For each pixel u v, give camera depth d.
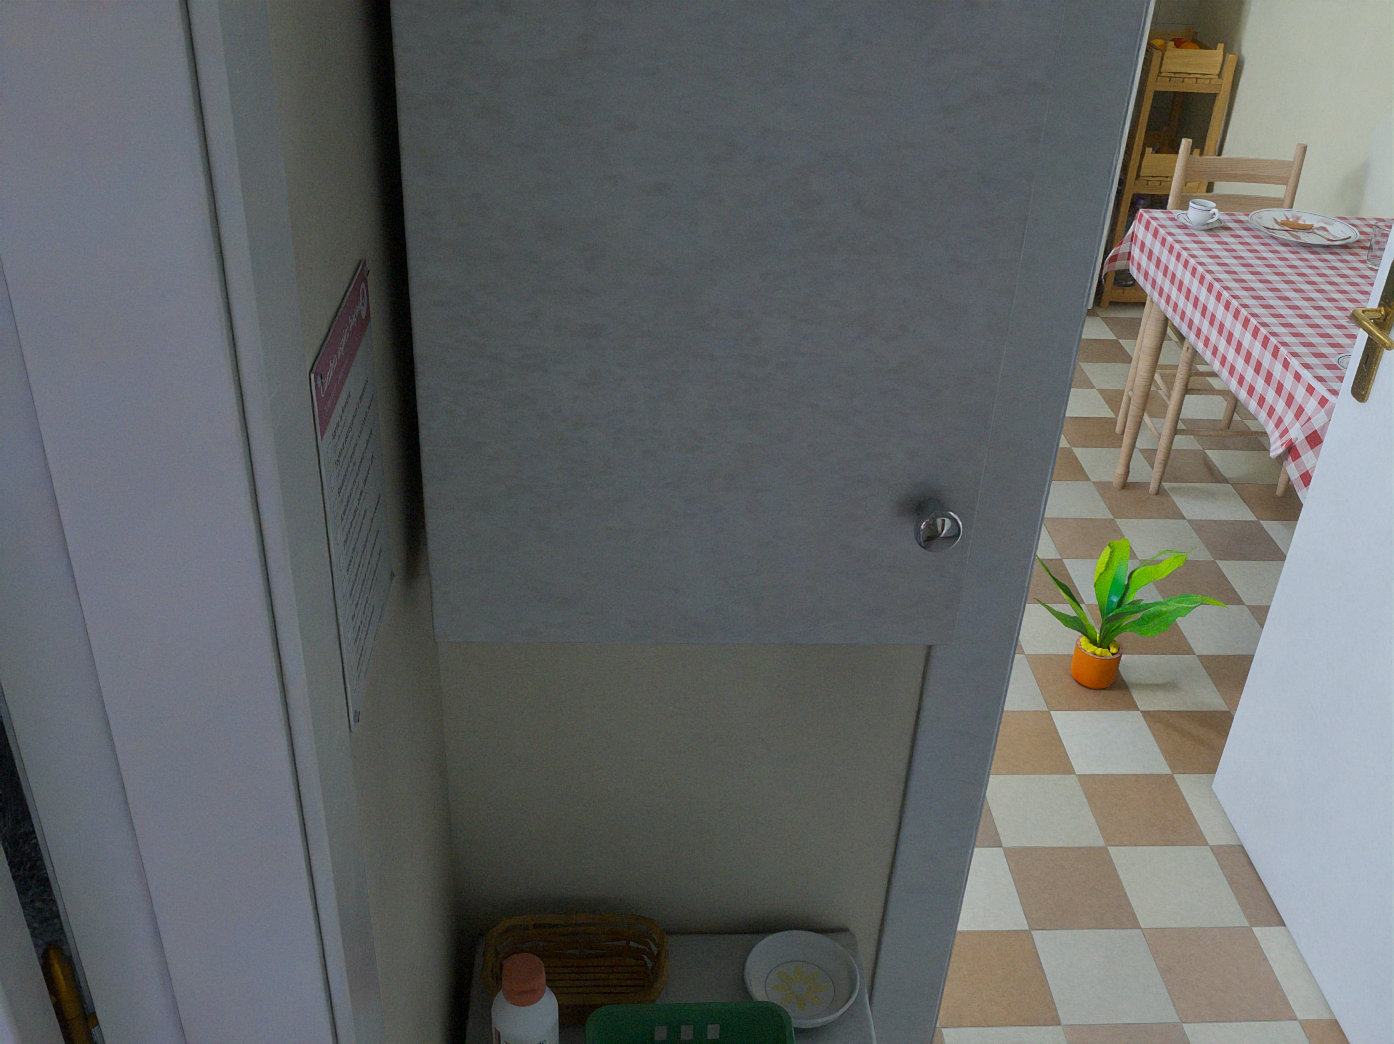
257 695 0.558
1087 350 4.522
